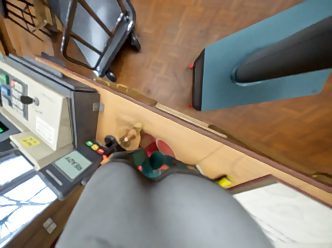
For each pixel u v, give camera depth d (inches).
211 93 23.12
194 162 9.24
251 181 7.48
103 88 10.80
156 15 29.31
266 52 14.12
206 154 8.35
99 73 36.72
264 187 6.82
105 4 26.01
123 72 42.29
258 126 29.06
